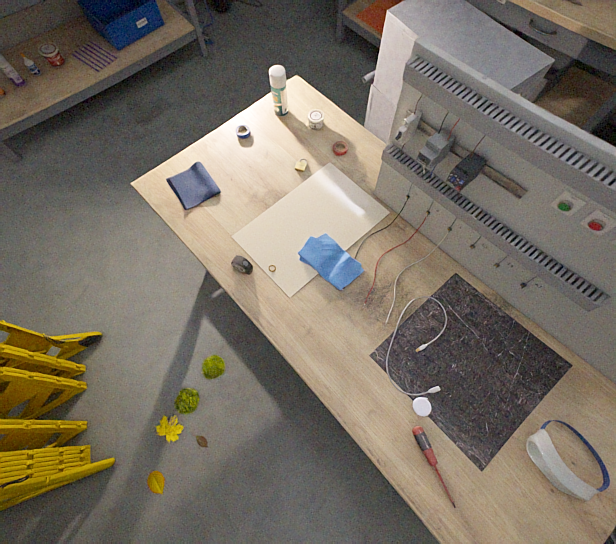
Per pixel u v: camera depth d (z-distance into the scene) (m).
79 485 1.901
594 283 0.995
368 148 1.589
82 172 2.678
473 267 1.312
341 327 1.275
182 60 3.116
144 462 1.925
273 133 1.639
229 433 1.960
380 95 1.901
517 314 1.279
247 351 2.128
